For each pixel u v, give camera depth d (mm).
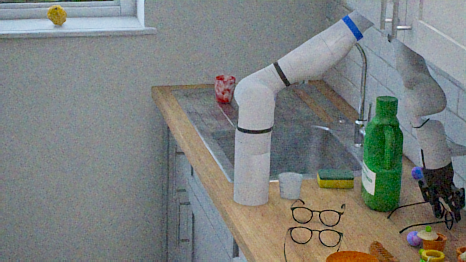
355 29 3119
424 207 3229
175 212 4176
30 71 4142
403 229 3050
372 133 3179
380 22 2695
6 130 4189
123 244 4420
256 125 3138
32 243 4341
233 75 4308
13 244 4326
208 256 3663
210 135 3746
